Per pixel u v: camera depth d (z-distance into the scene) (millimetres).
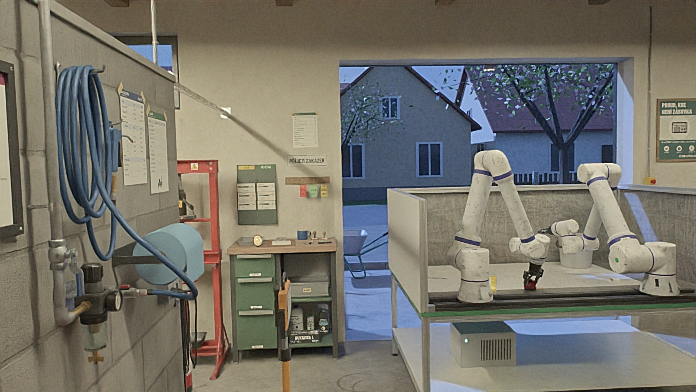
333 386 3593
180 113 4303
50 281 1127
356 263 7517
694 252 3345
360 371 3842
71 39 1254
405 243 3275
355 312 5370
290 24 4309
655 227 3730
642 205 3874
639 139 4531
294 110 4353
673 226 3539
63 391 1172
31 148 1071
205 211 4362
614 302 2905
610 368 3230
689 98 4518
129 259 1468
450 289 3340
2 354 951
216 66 4296
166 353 1958
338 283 4461
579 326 4053
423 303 2836
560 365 3295
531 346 3642
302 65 4334
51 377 1123
